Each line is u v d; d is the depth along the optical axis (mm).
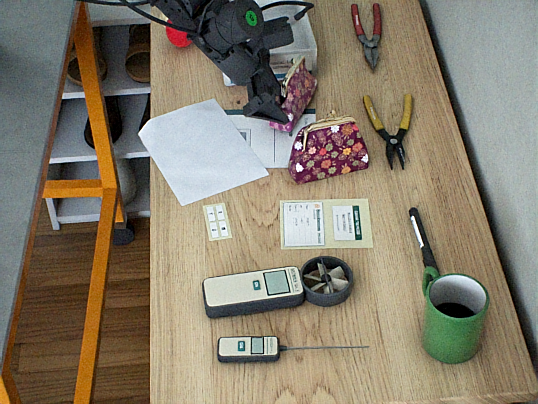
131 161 2682
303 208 1553
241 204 1564
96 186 2393
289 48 1824
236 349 1355
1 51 1813
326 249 1496
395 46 1824
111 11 2163
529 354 1421
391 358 1359
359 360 1359
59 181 2408
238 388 1333
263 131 1675
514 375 1335
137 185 2620
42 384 2262
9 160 1617
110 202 2356
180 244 1511
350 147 1571
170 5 1533
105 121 2243
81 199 2591
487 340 1375
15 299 1434
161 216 1551
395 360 1357
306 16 1793
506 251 1501
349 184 1587
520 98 1375
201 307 1428
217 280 1424
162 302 1436
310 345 1378
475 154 1644
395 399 1315
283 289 1408
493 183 1546
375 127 1665
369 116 1685
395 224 1526
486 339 1376
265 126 1683
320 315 1412
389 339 1381
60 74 1777
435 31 1877
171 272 1474
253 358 1349
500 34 1450
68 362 2301
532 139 1335
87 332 2099
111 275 2475
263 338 1366
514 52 1388
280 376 1344
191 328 1403
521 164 1393
